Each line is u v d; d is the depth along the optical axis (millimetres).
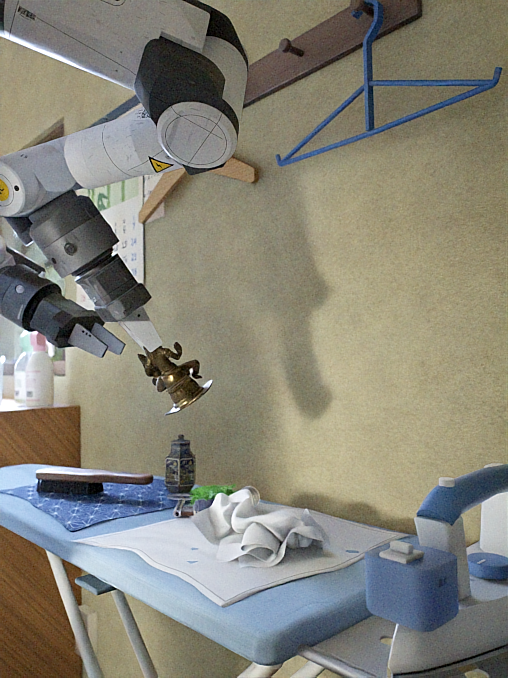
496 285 748
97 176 653
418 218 834
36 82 1889
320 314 968
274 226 1054
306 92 1001
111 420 1484
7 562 1457
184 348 1254
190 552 700
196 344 1222
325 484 954
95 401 1550
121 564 666
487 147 760
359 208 912
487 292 756
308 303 989
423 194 829
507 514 593
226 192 1157
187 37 510
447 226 800
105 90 1539
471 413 770
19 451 1491
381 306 878
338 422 936
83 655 963
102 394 1522
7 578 1455
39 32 499
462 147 786
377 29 857
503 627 475
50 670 1516
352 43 911
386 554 447
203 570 633
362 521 897
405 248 849
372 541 726
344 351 929
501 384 741
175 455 1018
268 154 1069
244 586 585
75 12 486
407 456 840
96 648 1515
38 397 1591
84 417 1596
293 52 977
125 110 1449
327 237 960
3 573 1449
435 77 818
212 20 565
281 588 583
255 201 1093
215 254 1180
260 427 1072
